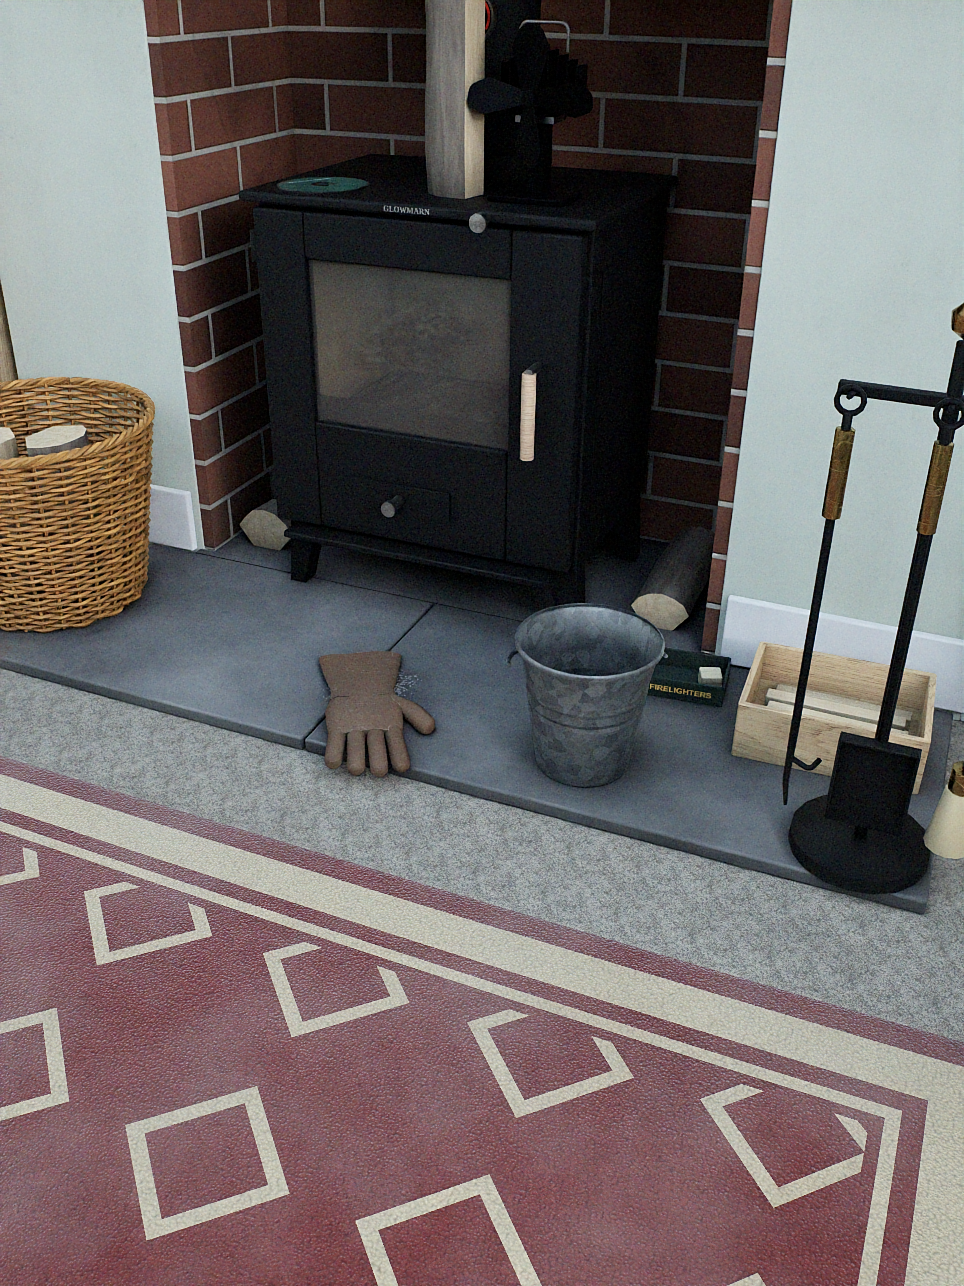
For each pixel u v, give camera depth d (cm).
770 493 149.8
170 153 161.2
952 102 121.9
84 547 163.0
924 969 116.0
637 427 174.5
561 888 126.0
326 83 181.8
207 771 143.4
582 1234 90.8
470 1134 98.7
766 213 134.8
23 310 183.7
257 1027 108.4
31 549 171.3
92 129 163.8
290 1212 92.2
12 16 160.4
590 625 141.8
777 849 128.6
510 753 143.7
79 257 174.8
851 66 124.0
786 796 124.7
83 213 170.9
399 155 177.9
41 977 113.3
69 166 168.1
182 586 180.7
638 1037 107.8
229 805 137.7
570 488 152.3
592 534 164.1
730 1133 98.9
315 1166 95.9
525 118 138.9
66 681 158.8
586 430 151.4
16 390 179.0
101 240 171.9
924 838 120.9
